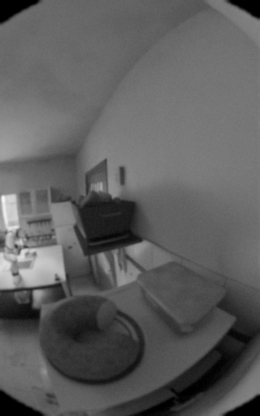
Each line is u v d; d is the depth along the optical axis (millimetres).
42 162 2713
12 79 370
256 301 219
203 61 244
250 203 265
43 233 2860
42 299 1624
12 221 2482
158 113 507
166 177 535
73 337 180
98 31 255
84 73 594
